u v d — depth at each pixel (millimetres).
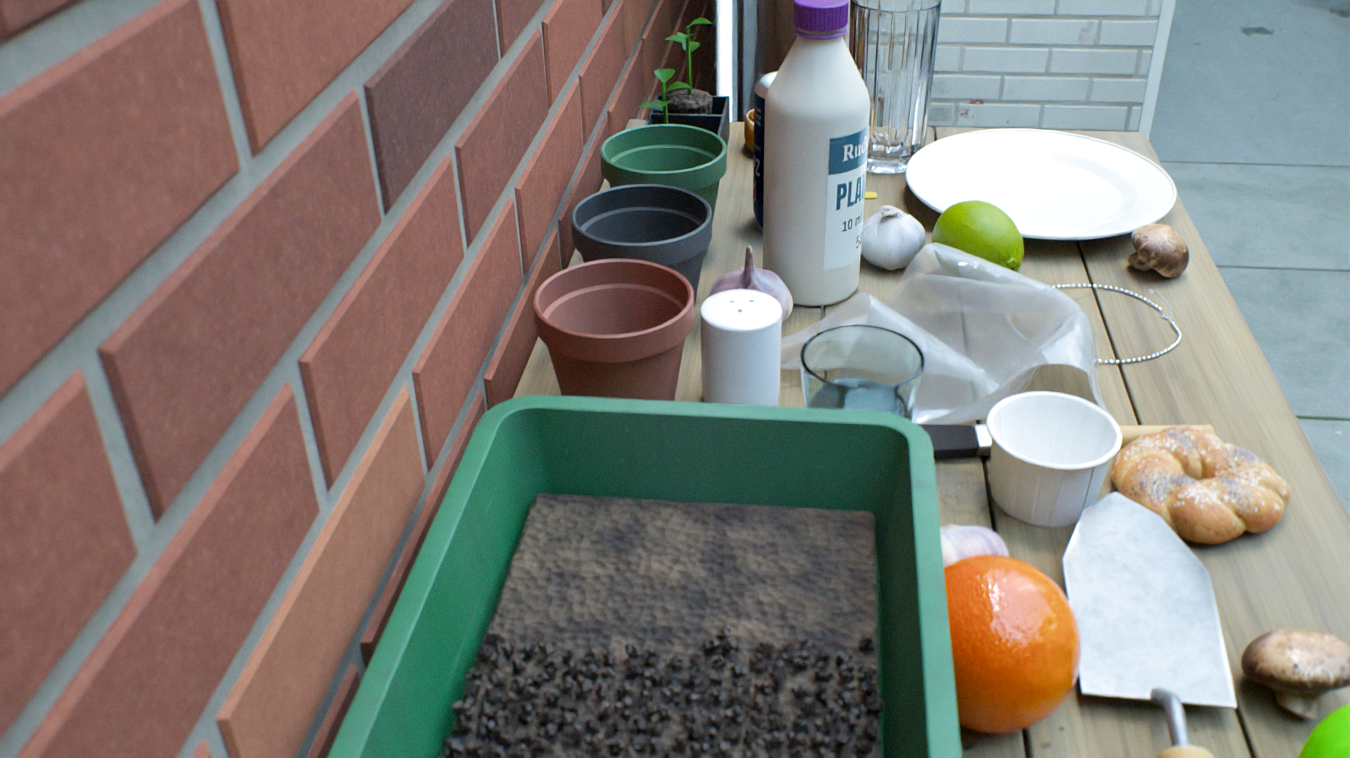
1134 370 809
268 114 441
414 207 605
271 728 466
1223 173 3190
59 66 323
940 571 536
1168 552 631
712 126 1108
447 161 654
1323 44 4058
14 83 307
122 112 350
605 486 665
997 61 3171
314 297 487
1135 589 610
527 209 829
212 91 401
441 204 645
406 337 599
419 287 615
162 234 373
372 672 491
